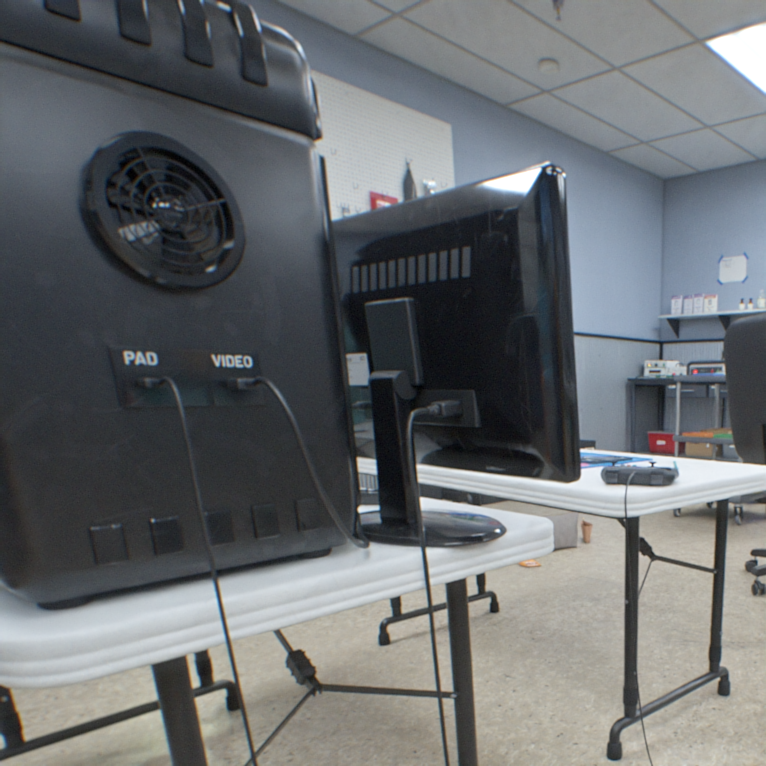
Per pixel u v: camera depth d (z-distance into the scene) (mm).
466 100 4603
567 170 5489
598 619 2406
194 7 546
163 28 535
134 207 531
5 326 492
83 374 533
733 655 2089
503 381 747
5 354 495
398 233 796
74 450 537
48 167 496
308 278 660
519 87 4559
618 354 6431
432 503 1113
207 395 604
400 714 1701
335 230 879
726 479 1452
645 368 6637
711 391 6036
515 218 679
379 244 820
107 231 516
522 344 720
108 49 511
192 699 690
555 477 761
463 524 866
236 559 662
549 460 753
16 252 490
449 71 4333
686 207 6484
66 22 490
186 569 628
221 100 576
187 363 587
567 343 710
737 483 1486
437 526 850
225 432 624
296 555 751
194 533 618
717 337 6601
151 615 572
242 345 623
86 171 505
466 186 724
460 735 1016
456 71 4333
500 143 4898
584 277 5878
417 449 899
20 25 471
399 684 1872
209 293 594
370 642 2177
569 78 4421
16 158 481
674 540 3657
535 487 1375
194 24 546
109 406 550
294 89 620
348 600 717
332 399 702
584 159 5626
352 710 1720
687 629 2311
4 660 522
